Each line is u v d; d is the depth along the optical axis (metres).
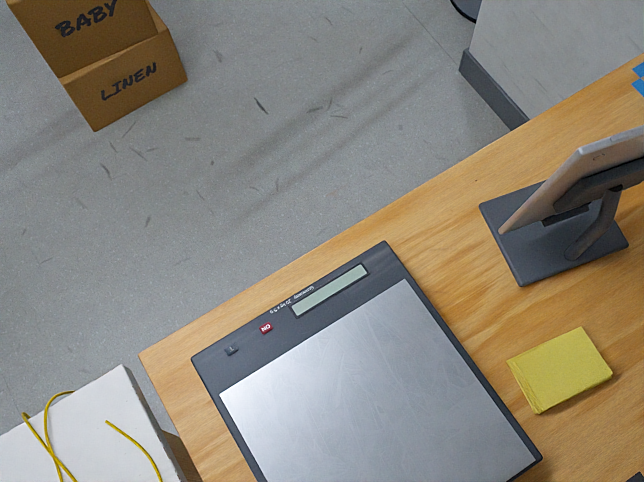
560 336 0.752
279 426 0.699
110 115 1.940
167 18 2.121
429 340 0.729
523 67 1.710
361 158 1.896
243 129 1.948
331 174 1.879
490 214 0.818
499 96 1.866
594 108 0.886
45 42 1.626
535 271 0.787
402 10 2.098
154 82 1.938
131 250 1.811
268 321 0.748
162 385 0.763
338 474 0.679
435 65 2.011
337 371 0.720
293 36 2.075
